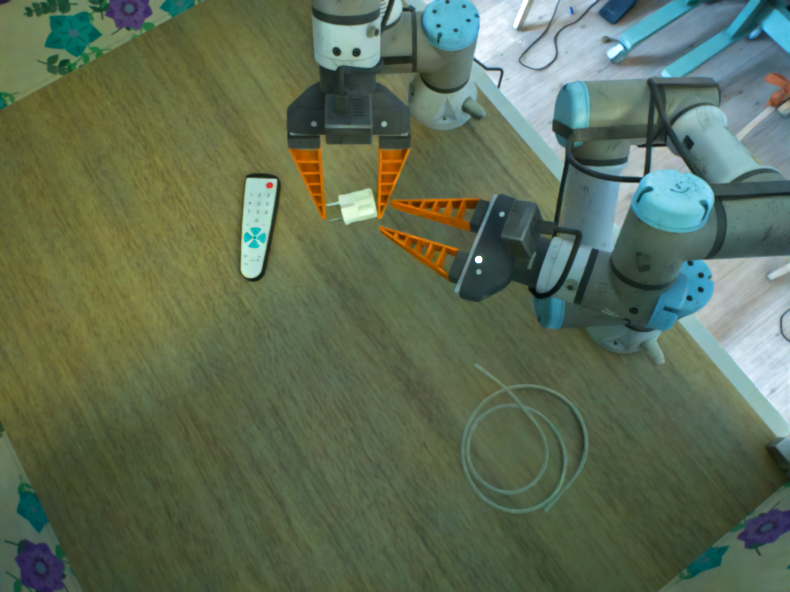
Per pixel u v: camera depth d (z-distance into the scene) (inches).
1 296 35.54
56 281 35.81
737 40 74.72
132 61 40.43
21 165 38.12
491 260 22.70
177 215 37.06
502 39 80.37
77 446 32.97
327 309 35.25
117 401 33.69
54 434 33.16
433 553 31.32
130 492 32.25
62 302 35.42
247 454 32.82
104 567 31.15
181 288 35.66
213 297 35.49
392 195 37.42
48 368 34.26
